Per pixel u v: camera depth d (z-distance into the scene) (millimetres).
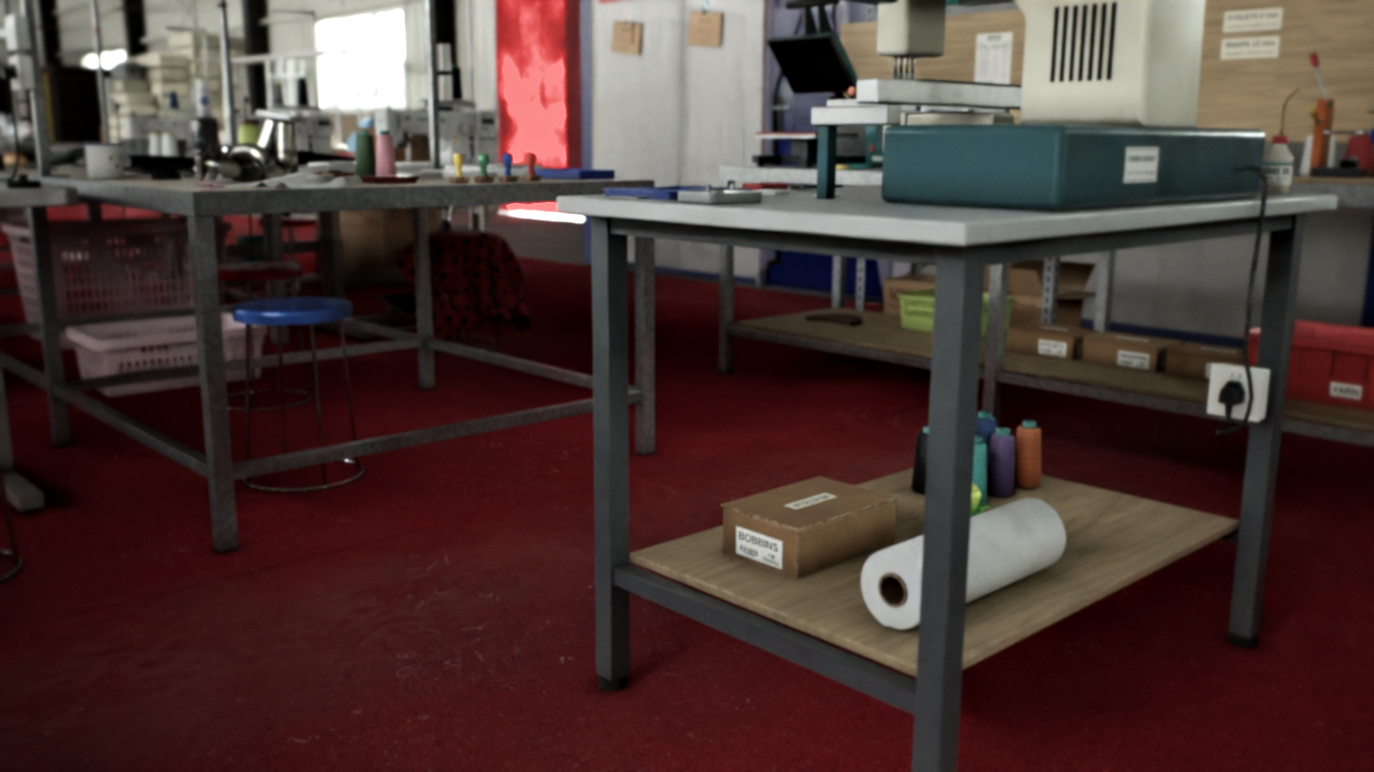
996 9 4248
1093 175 1464
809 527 1778
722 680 1950
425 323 4147
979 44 4244
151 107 17700
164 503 2873
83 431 3567
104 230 4914
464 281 4844
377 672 1972
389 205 2676
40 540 2605
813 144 4341
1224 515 2828
